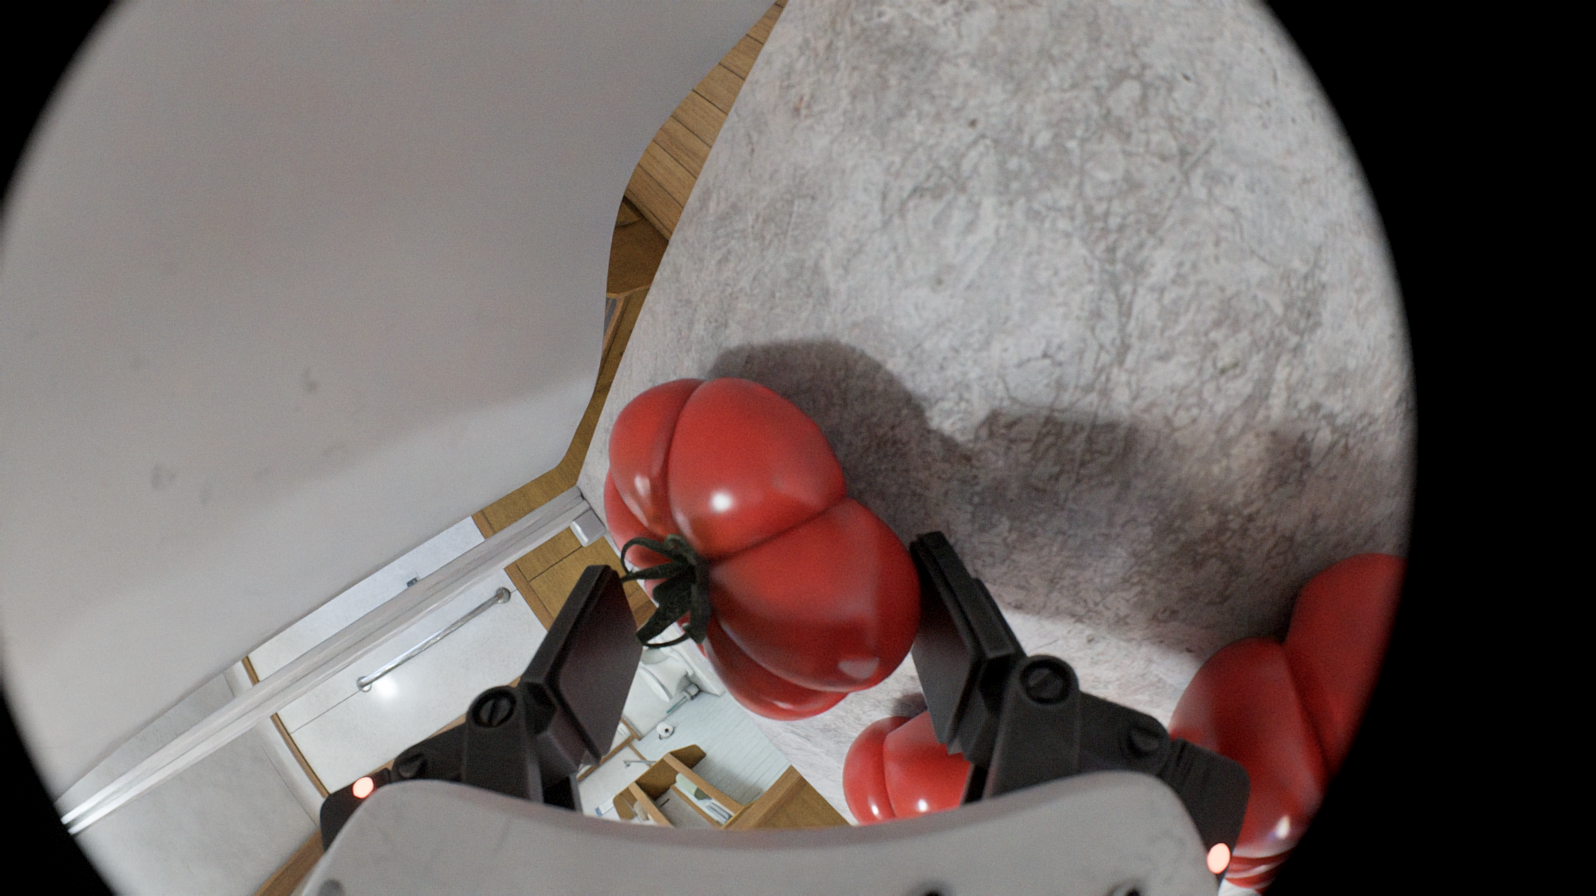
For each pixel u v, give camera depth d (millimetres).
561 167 92
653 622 100
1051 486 66
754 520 74
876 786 98
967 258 61
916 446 89
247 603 114
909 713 133
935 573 72
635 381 167
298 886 329
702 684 3255
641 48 60
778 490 72
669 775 2194
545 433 211
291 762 703
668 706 3318
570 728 69
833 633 62
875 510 107
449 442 149
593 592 90
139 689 61
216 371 59
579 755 69
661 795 2114
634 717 3172
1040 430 64
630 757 2871
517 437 189
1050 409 61
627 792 2056
